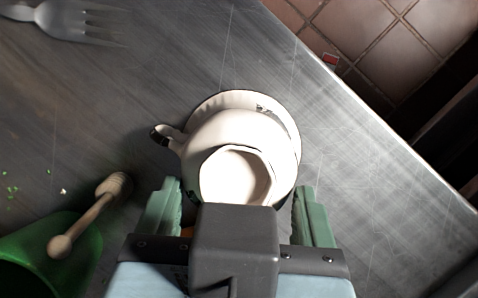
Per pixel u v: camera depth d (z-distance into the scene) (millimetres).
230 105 295
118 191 309
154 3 302
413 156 319
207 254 155
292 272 182
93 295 360
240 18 302
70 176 336
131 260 182
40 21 305
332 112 314
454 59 1128
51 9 304
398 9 1106
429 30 1114
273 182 252
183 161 270
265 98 309
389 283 344
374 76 1148
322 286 174
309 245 217
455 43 1119
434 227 332
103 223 344
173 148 283
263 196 258
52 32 307
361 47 1132
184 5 302
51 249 228
